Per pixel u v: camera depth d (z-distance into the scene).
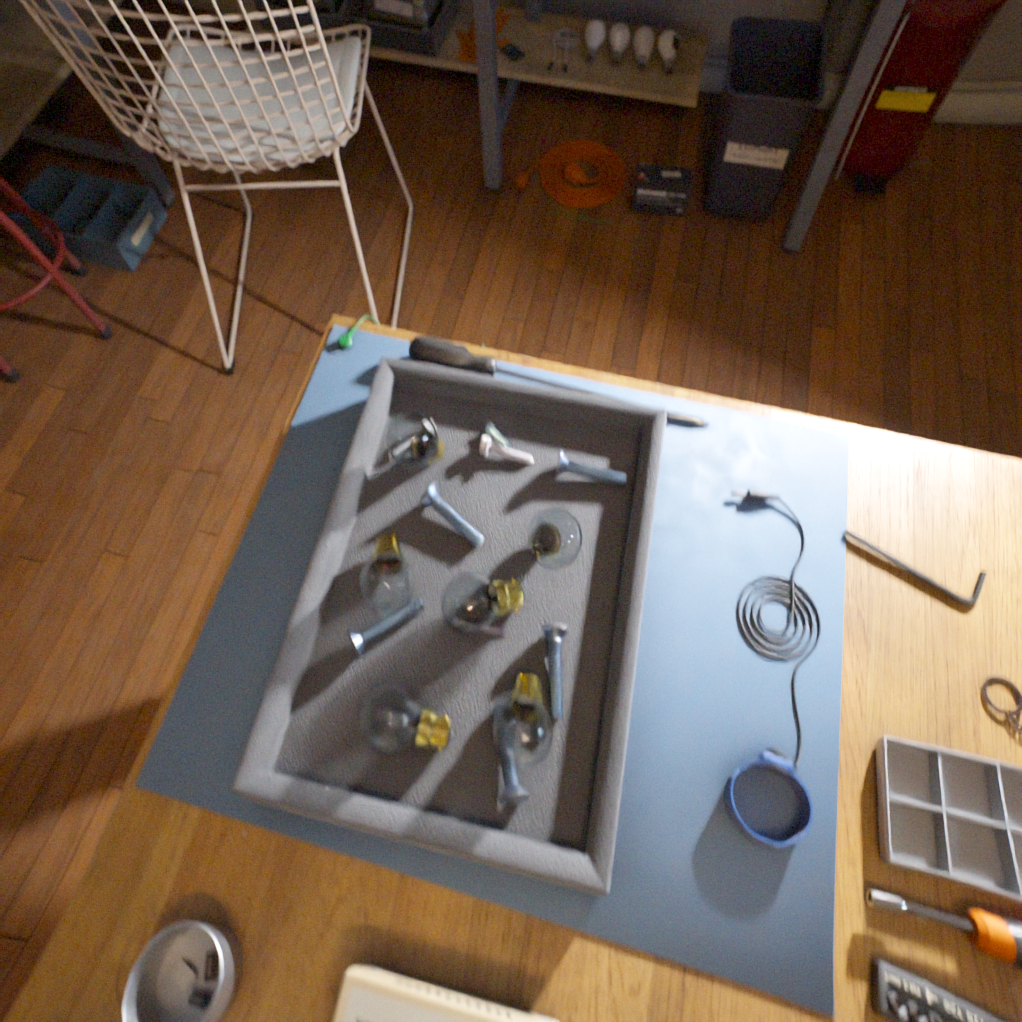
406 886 0.522
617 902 0.513
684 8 1.941
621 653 0.540
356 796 0.501
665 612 0.606
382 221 1.896
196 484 1.558
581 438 0.647
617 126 2.040
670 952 0.499
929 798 0.538
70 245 1.816
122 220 1.896
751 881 0.517
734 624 0.600
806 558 0.625
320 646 0.567
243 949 0.507
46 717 1.347
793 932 0.502
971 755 0.536
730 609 0.606
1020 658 0.585
